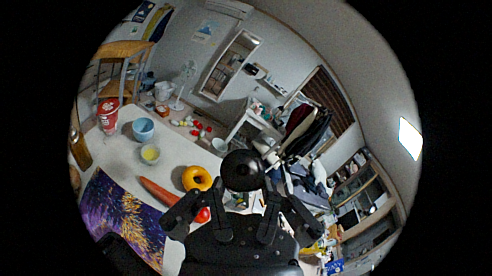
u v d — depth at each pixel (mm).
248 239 59
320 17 360
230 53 1279
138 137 240
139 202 174
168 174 292
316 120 1058
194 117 1781
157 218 184
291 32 1017
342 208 2700
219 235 54
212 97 1725
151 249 112
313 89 1567
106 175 125
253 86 1700
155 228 162
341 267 519
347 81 1134
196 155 418
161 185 254
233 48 1226
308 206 1774
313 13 362
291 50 1240
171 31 927
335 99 1582
